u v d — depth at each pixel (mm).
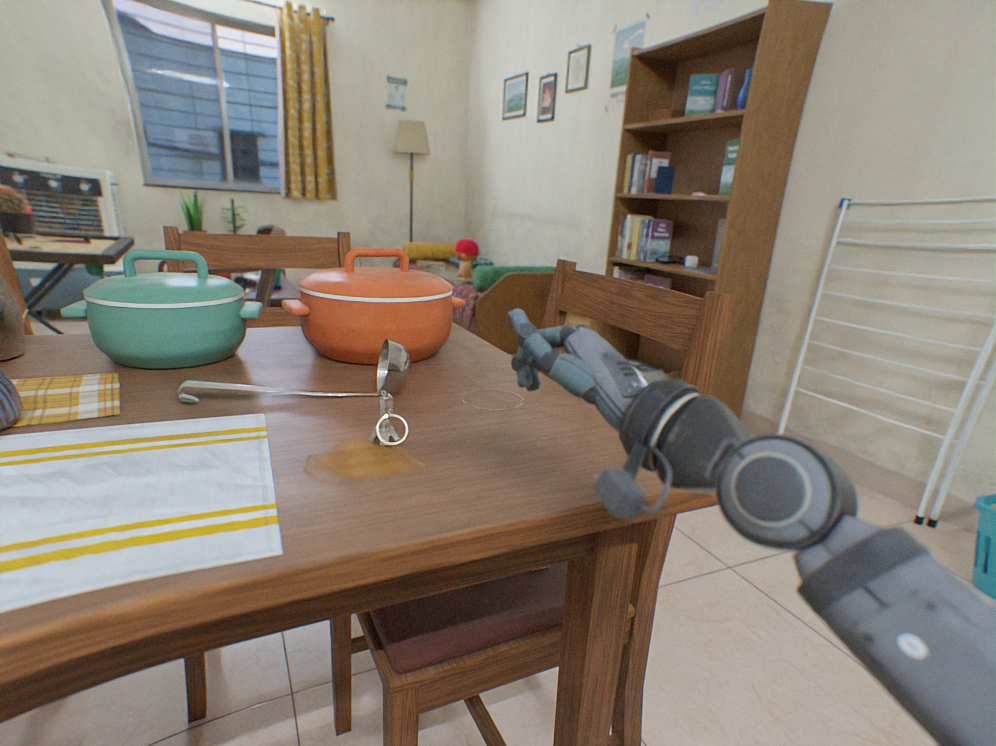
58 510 467
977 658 274
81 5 4194
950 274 2023
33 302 2896
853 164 2267
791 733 1225
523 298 3652
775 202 2501
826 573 307
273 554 423
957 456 1979
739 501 333
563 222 4091
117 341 777
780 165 2453
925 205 2073
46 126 4262
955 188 2008
